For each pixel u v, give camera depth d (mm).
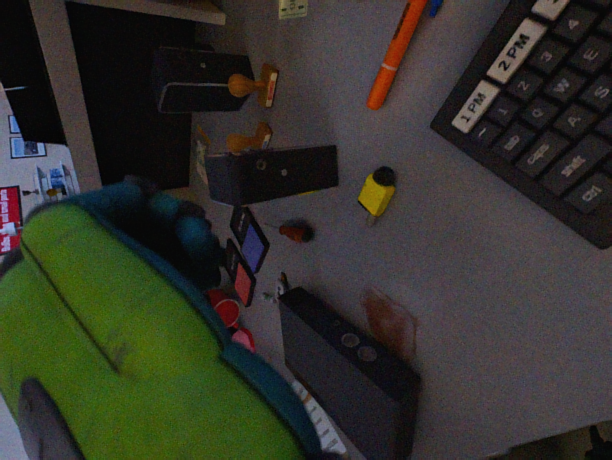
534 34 194
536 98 202
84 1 442
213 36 614
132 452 53
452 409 338
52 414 61
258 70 508
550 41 190
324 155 382
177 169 924
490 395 298
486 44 219
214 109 555
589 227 204
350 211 402
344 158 390
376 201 340
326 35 370
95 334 64
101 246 74
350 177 389
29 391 66
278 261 594
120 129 766
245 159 319
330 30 364
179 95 476
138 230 130
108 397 58
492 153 235
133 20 626
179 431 53
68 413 61
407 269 347
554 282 236
